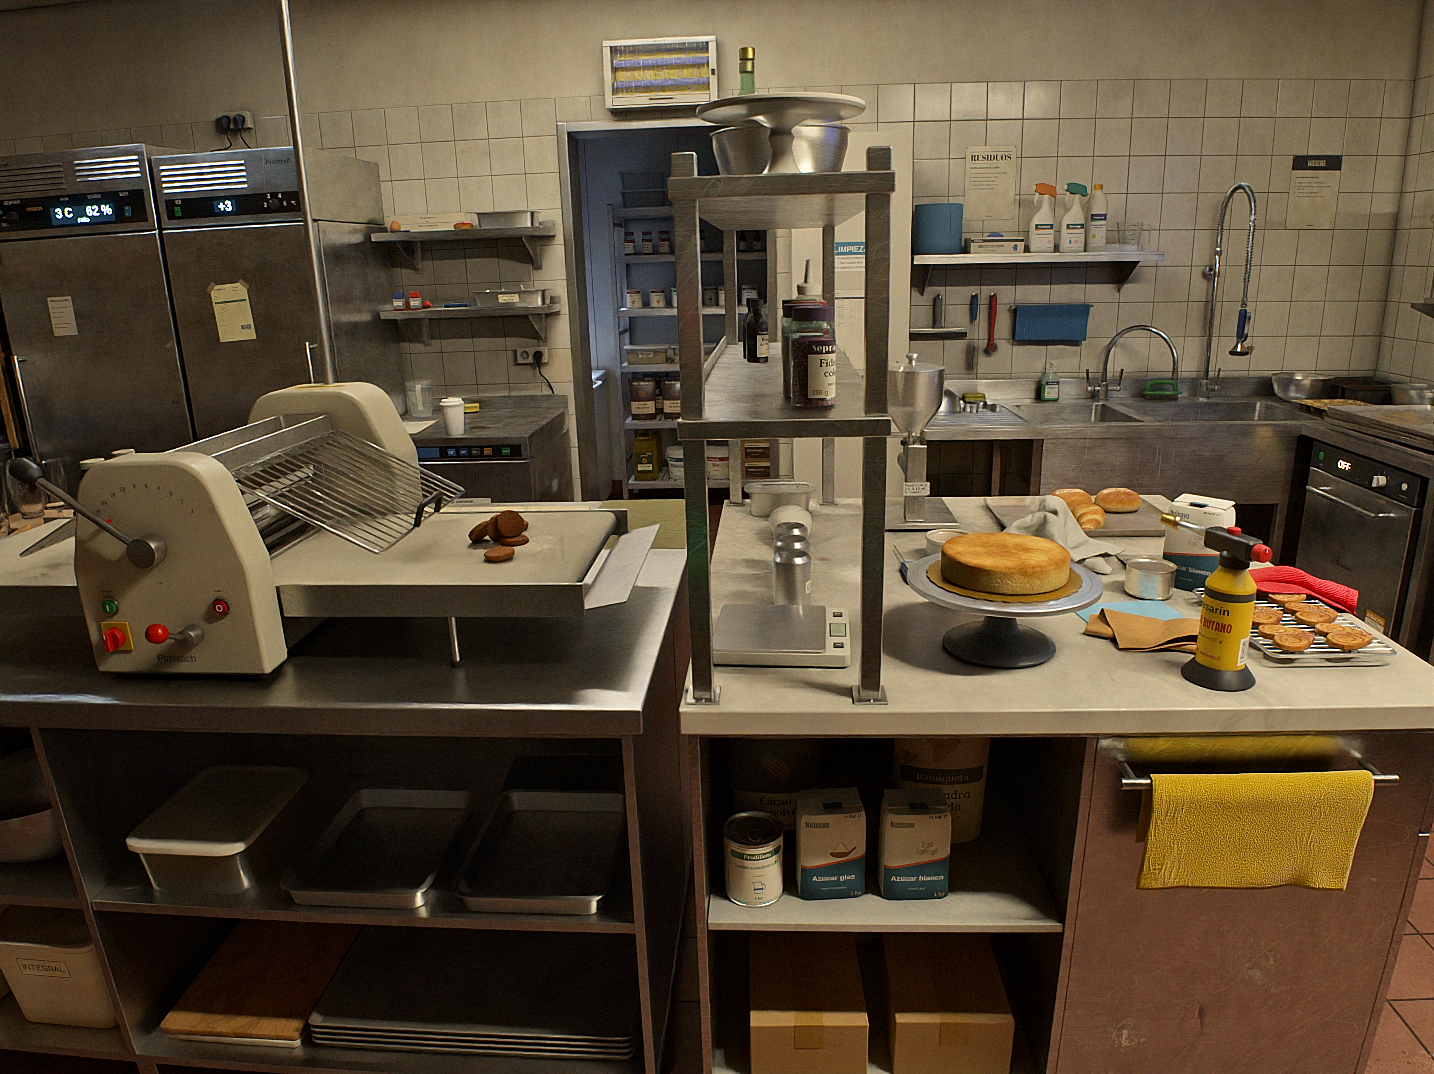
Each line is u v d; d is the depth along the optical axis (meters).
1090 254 3.595
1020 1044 1.589
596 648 1.515
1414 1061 1.677
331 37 3.776
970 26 3.621
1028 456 3.628
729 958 1.825
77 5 3.788
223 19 3.776
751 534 2.123
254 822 1.563
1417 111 3.552
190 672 1.416
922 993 1.563
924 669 1.400
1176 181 3.735
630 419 5.748
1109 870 1.353
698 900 1.411
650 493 6.227
